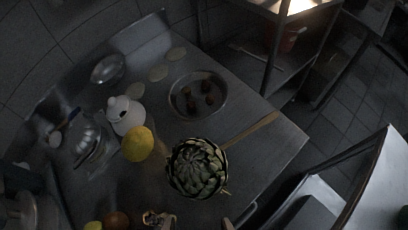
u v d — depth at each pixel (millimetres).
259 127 400
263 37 926
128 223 277
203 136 388
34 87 272
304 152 1223
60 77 341
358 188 364
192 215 314
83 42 352
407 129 1379
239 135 388
